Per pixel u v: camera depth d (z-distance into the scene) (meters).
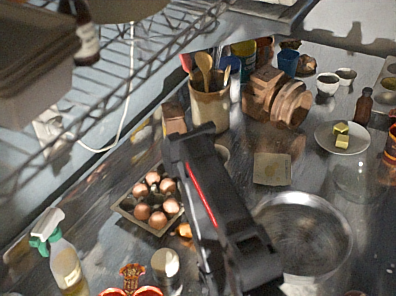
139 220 1.156
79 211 1.201
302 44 1.763
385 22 1.667
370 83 1.560
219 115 1.372
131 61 1.177
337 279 1.048
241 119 1.468
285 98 1.325
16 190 0.543
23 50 0.635
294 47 1.718
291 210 1.127
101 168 1.223
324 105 1.493
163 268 1.022
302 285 0.987
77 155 1.194
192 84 1.371
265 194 1.237
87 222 1.205
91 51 0.660
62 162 1.154
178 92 1.438
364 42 1.748
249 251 0.667
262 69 1.392
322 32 1.812
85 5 0.629
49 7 0.972
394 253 1.089
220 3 0.817
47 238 0.957
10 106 0.533
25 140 1.030
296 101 1.313
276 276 0.676
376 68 1.619
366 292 1.023
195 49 1.167
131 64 1.180
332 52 1.710
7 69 0.493
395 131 1.302
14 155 1.018
